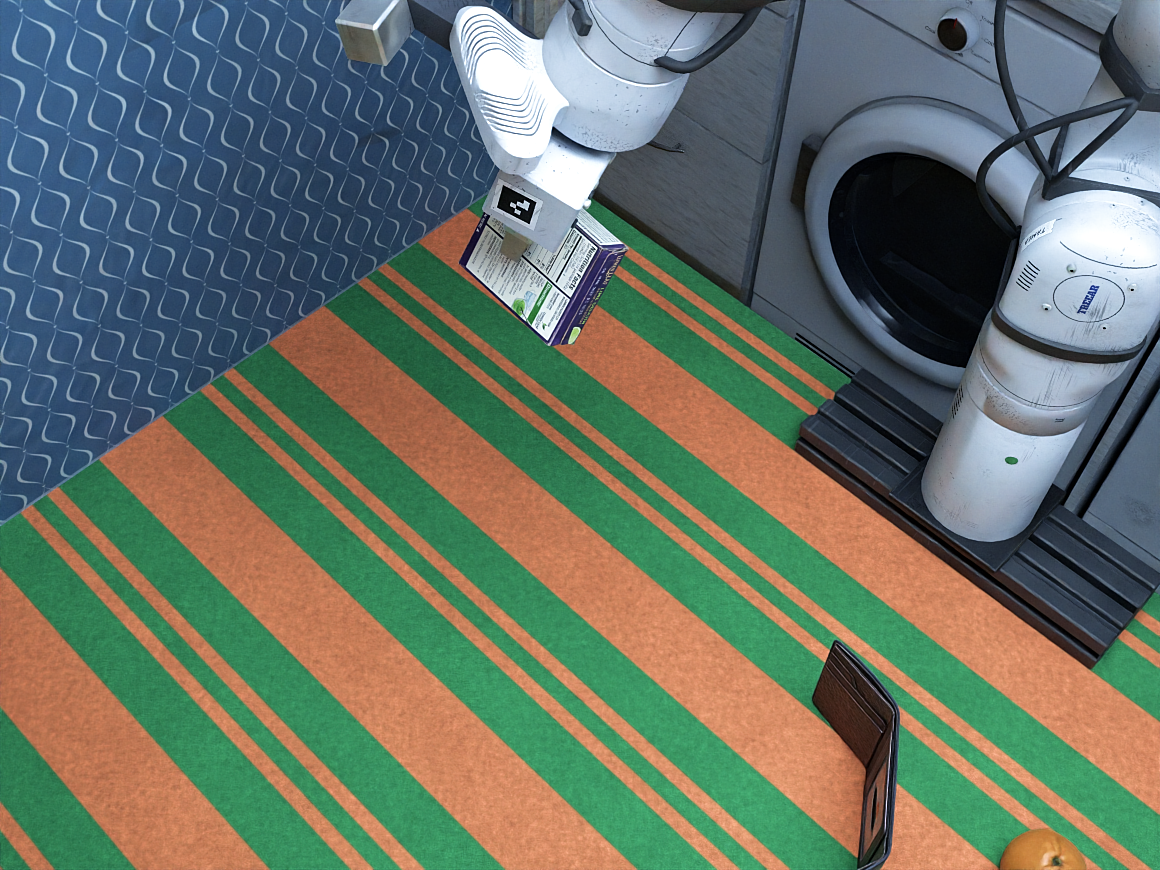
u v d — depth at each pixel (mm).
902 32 1691
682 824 961
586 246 768
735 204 2110
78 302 1012
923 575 1086
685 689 1023
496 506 1116
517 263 800
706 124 2045
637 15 603
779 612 1063
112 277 1023
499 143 645
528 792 972
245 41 982
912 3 1647
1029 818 969
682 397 1187
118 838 946
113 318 1050
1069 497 1957
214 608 1054
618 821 961
